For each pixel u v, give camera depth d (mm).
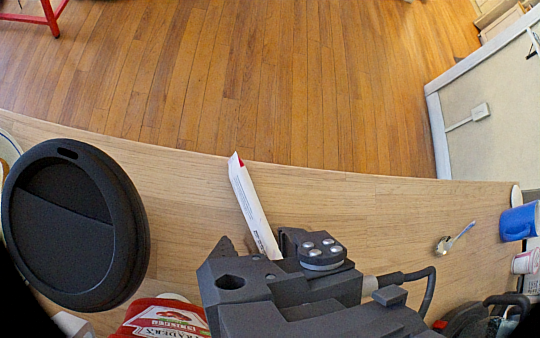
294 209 298
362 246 310
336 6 1808
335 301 87
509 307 319
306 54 1538
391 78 1739
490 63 1313
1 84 796
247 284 92
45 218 88
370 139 1488
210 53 1321
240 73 1342
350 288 98
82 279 86
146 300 169
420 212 361
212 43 1345
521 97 1085
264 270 105
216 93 1258
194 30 1334
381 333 60
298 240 131
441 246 351
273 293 90
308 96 1438
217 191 275
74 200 108
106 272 93
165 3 1328
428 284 111
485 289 360
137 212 117
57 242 87
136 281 104
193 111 1187
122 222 104
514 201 463
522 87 1082
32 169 96
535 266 355
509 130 1145
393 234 331
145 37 1218
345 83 1566
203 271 106
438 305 313
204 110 1208
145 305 159
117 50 1139
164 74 1194
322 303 85
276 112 1337
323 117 1425
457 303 327
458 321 274
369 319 69
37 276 72
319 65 1543
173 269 228
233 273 101
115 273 93
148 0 1296
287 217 292
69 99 968
